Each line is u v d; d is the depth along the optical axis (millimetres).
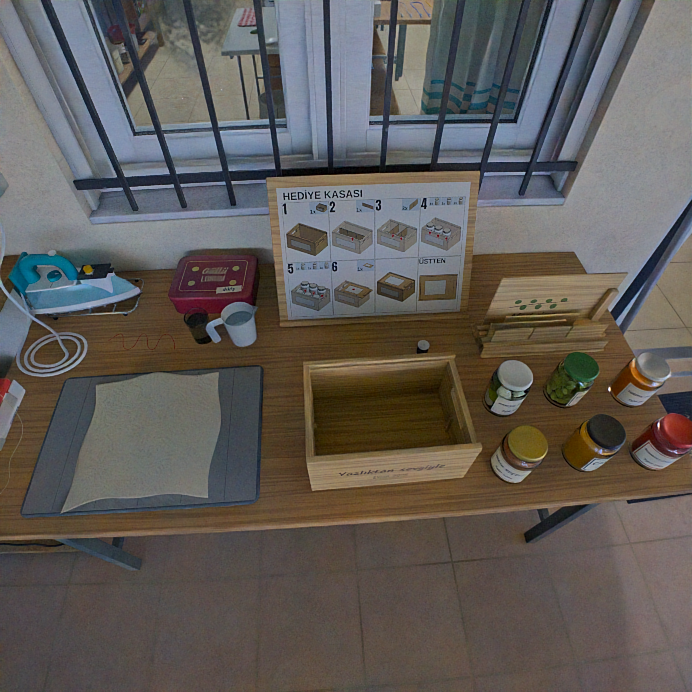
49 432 833
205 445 818
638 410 873
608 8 799
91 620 1306
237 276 1026
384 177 884
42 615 1310
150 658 1248
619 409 874
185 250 1097
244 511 752
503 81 815
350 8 798
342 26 808
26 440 831
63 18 768
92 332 1001
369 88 928
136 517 743
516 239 1141
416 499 765
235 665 1242
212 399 880
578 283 868
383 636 1290
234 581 1384
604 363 946
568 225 1112
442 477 777
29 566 1398
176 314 1035
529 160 1068
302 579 1389
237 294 990
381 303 1004
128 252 1088
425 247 953
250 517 745
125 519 741
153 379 908
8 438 833
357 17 811
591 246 1177
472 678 1221
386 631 1298
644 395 831
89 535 730
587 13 721
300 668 1239
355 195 896
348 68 887
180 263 1056
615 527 1481
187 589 1367
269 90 801
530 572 1397
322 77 882
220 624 1308
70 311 1018
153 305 1053
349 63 879
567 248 1179
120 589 1363
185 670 1231
